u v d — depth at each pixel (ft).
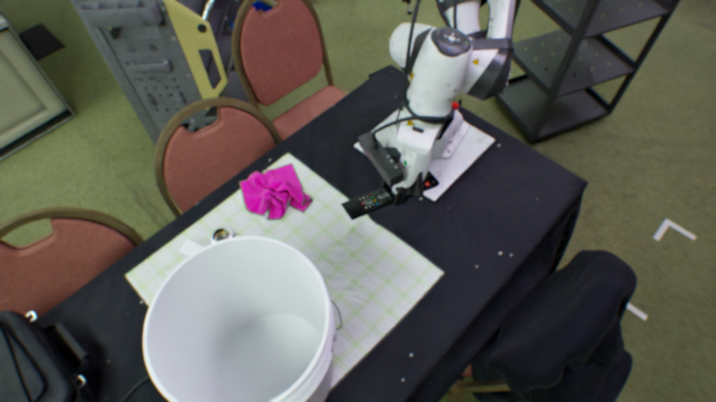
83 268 3.903
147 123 6.567
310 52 5.997
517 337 3.502
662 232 6.647
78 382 3.121
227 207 4.185
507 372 3.256
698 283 6.172
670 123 7.901
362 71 8.908
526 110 7.835
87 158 7.801
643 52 6.762
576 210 4.582
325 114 4.840
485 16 9.857
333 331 2.479
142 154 7.817
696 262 6.355
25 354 3.004
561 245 5.026
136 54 5.568
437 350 3.374
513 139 4.554
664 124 7.890
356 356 3.375
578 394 3.306
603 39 7.375
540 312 3.624
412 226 4.016
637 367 5.563
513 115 7.738
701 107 8.108
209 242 3.975
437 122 2.523
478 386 3.806
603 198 7.027
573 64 7.101
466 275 3.728
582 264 3.500
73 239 3.707
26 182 7.532
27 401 2.797
